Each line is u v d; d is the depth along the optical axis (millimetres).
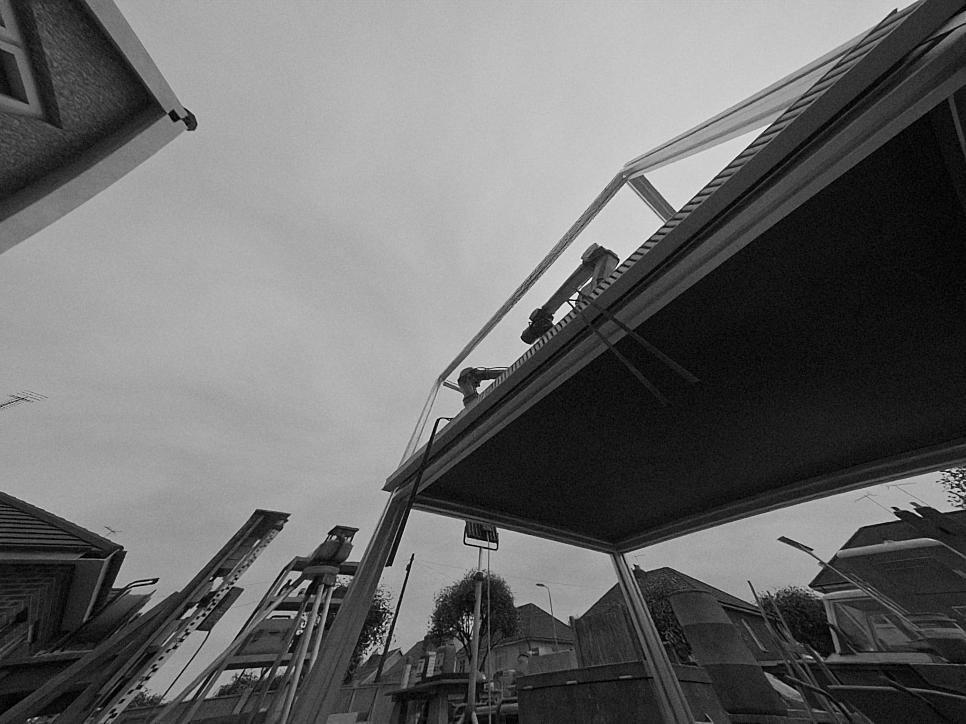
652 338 542
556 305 933
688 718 890
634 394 646
